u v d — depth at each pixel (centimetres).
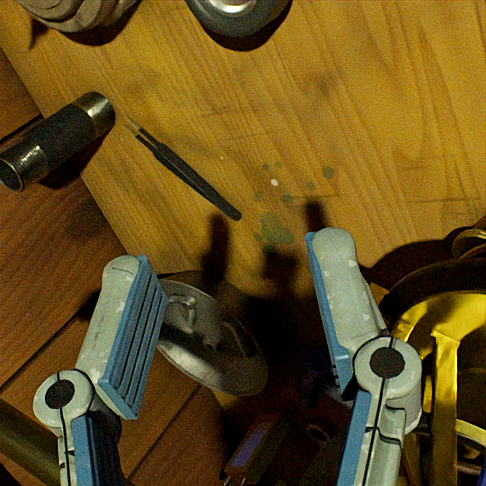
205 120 43.5
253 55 37.8
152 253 58.3
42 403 14.8
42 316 53.8
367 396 13.2
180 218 52.4
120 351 15.7
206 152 45.5
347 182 40.2
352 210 41.5
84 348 15.8
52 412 14.6
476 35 30.0
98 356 15.4
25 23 47.2
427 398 30.2
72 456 13.8
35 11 37.1
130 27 41.8
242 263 51.7
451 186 36.2
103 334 15.9
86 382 15.0
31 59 49.6
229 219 49.0
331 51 34.8
